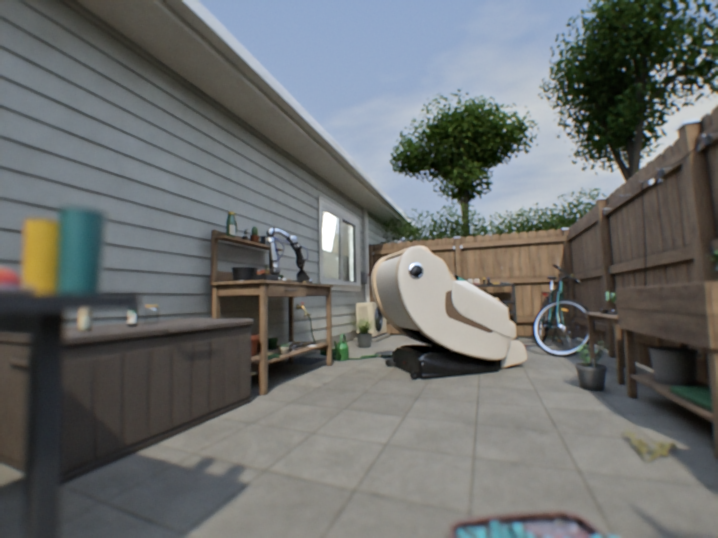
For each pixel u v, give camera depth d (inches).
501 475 48.52
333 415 76.33
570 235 195.61
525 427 66.28
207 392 73.53
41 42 65.44
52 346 22.69
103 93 76.94
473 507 41.17
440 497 43.56
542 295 207.88
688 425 63.27
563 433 62.60
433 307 109.79
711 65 266.03
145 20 78.03
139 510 41.24
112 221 78.30
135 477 49.33
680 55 286.83
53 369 22.65
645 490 42.82
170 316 91.99
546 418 70.74
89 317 54.74
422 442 60.84
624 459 51.47
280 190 147.13
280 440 62.90
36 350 22.07
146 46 86.34
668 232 93.95
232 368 81.30
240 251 120.49
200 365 72.16
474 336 113.21
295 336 152.34
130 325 65.32
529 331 209.11
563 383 98.50
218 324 77.16
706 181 75.12
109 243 77.03
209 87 104.72
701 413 53.95
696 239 76.15
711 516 36.70
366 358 149.13
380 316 222.97
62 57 69.05
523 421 69.54
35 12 64.42
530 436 61.87
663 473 46.68
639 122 277.12
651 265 101.86
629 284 122.11
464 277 227.03
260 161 133.96
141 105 86.30
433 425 68.95
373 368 127.74
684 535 34.07
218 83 102.92
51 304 20.64
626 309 80.38
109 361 54.34
